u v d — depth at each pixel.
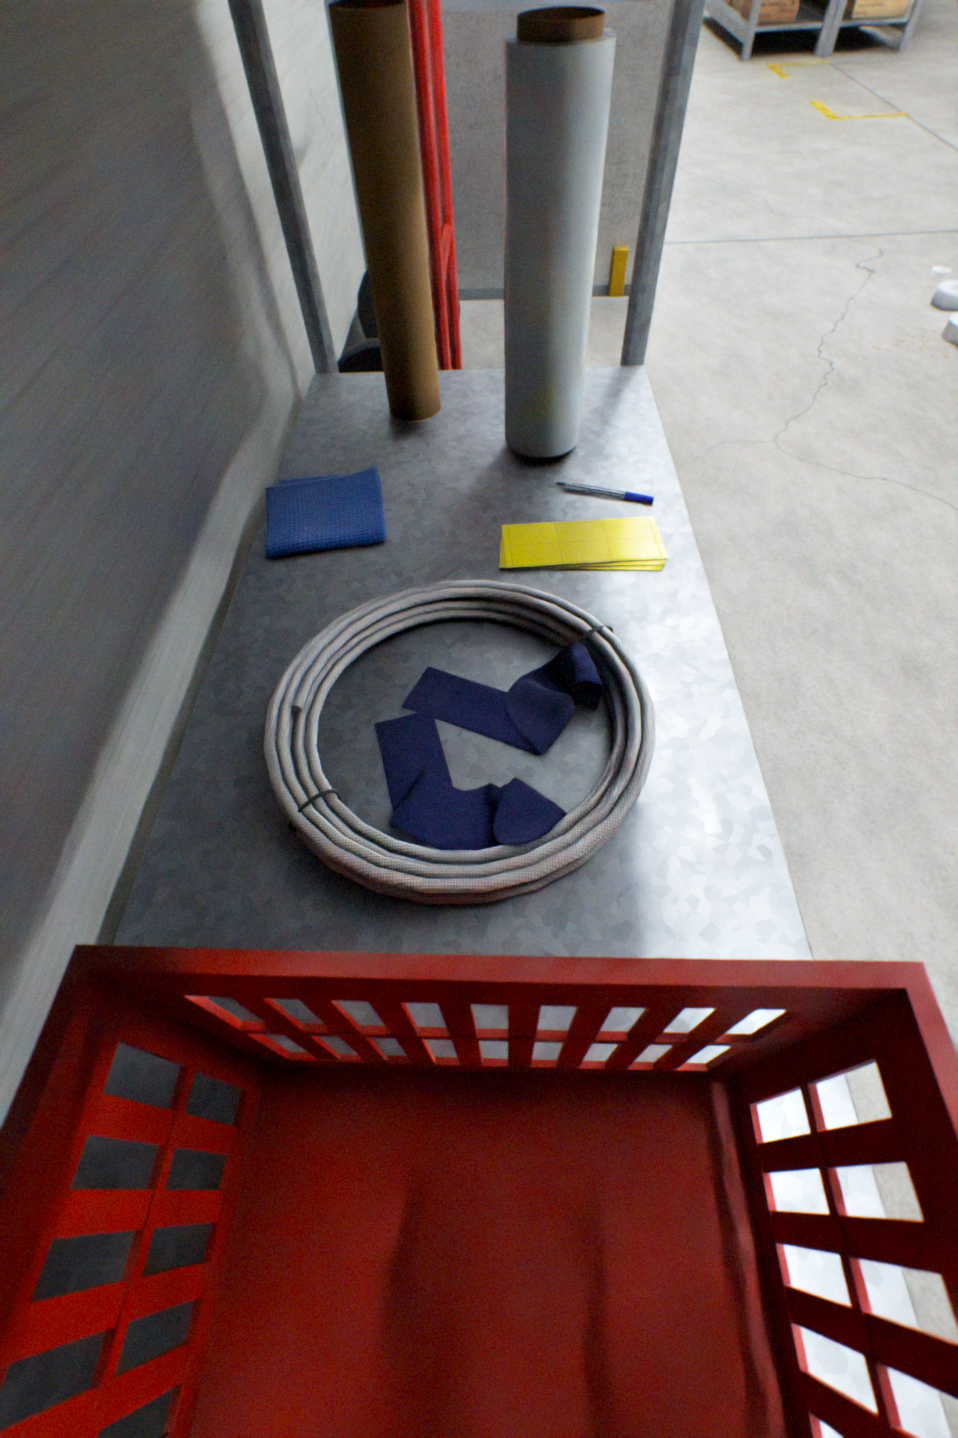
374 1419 0.357
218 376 0.815
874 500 1.233
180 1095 0.346
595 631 0.676
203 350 0.774
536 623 0.708
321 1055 0.429
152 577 0.660
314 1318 0.382
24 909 0.479
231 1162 0.407
